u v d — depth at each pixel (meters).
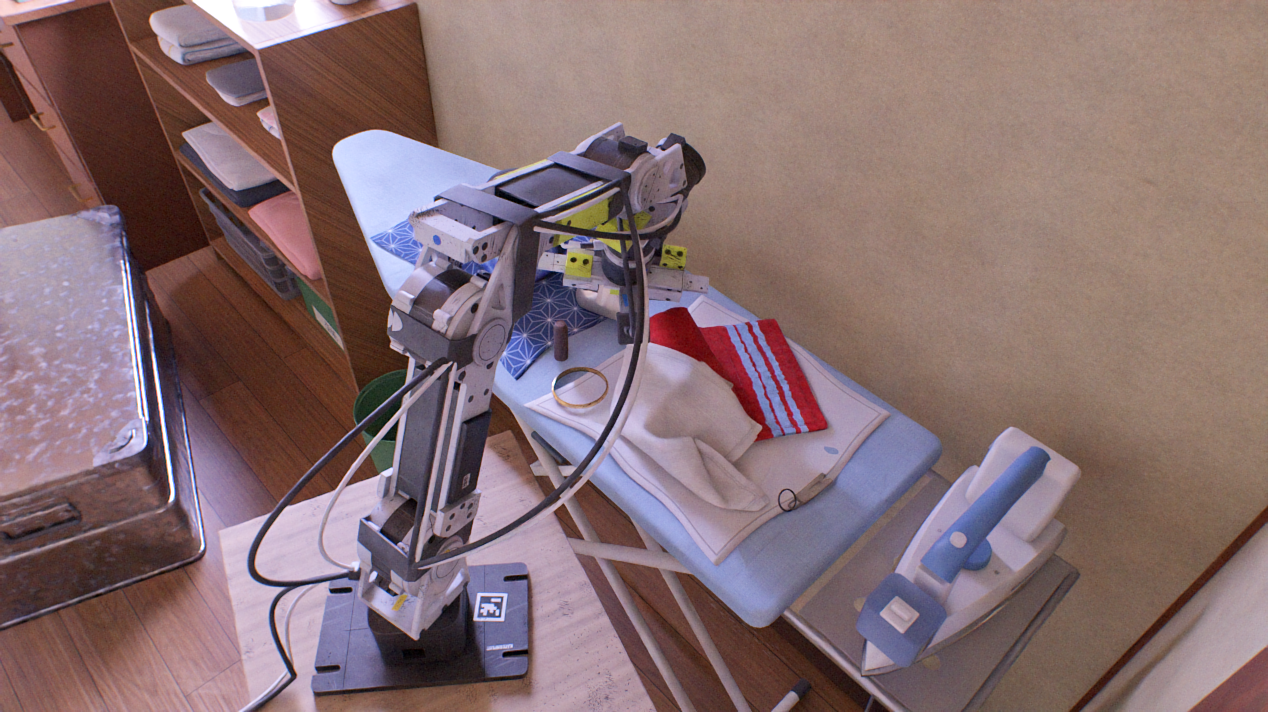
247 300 2.262
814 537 0.883
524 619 0.879
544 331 1.089
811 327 1.155
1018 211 0.850
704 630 1.447
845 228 1.026
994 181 0.853
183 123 2.105
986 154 0.846
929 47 0.836
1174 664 0.725
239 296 2.272
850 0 0.875
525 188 0.711
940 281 0.961
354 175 1.326
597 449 0.641
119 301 1.728
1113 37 0.712
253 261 2.177
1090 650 1.064
